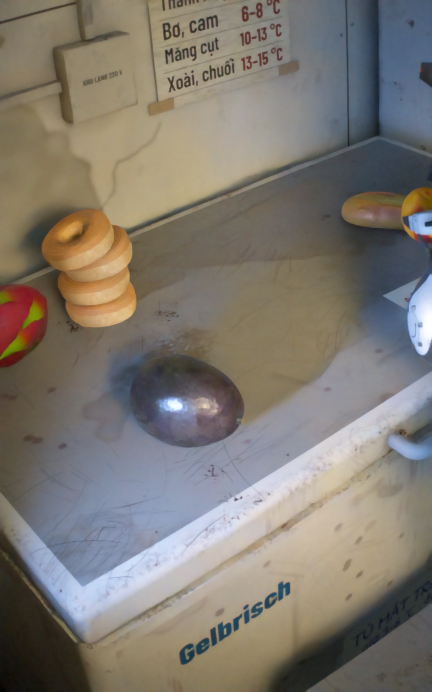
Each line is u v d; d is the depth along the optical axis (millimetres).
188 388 881
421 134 1656
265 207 1413
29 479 918
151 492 890
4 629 1177
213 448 939
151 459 932
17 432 985
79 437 970
